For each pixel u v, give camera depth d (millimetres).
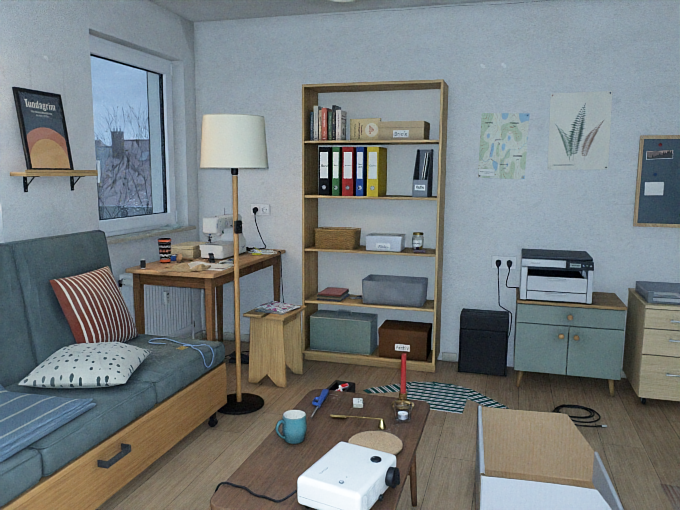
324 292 4010
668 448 2804
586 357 3413
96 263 3075
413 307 3800
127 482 2312
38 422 1971
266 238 4350
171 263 3612
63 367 2346
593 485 2458
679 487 2451
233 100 4276
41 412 2059
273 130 4221
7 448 1803
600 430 2995
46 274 2744
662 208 3574
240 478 1702
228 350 4279
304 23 4052
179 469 2571
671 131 3515
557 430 2496
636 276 3677
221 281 3423
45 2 2935
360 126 3885
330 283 4227
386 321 4065
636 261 3665
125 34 3544
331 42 4017
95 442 2111
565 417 2483
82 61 3204
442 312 4054
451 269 3996
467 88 3809
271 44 4139
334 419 2112
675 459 2697
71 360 2381
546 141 3718
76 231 3220
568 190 3721
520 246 3849
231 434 2916
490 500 1972
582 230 3729
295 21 4068
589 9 3550
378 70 3954
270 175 4274
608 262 3712
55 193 3058
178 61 4183
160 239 3576
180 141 4264
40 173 2827
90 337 2765
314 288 4184
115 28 3453
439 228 3700
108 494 2202
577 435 2481
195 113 4364
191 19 4198
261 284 4413
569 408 3272
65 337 2805
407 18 3855
